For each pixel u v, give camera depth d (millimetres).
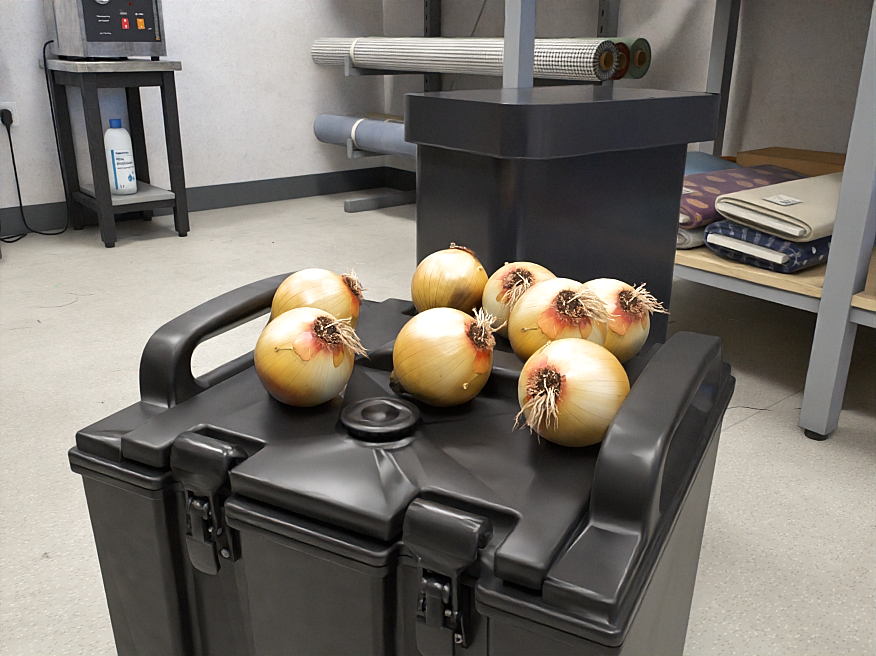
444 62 2732
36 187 2917
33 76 2815
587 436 531
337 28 3515
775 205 1467
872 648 961
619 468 472
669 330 2007
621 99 967
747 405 1598
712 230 1562
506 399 634
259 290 718
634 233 1095
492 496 500
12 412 1542
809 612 1020
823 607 1029
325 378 586
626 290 667
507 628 455
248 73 3311
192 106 3200
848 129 2202
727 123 2471
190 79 3167
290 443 563
